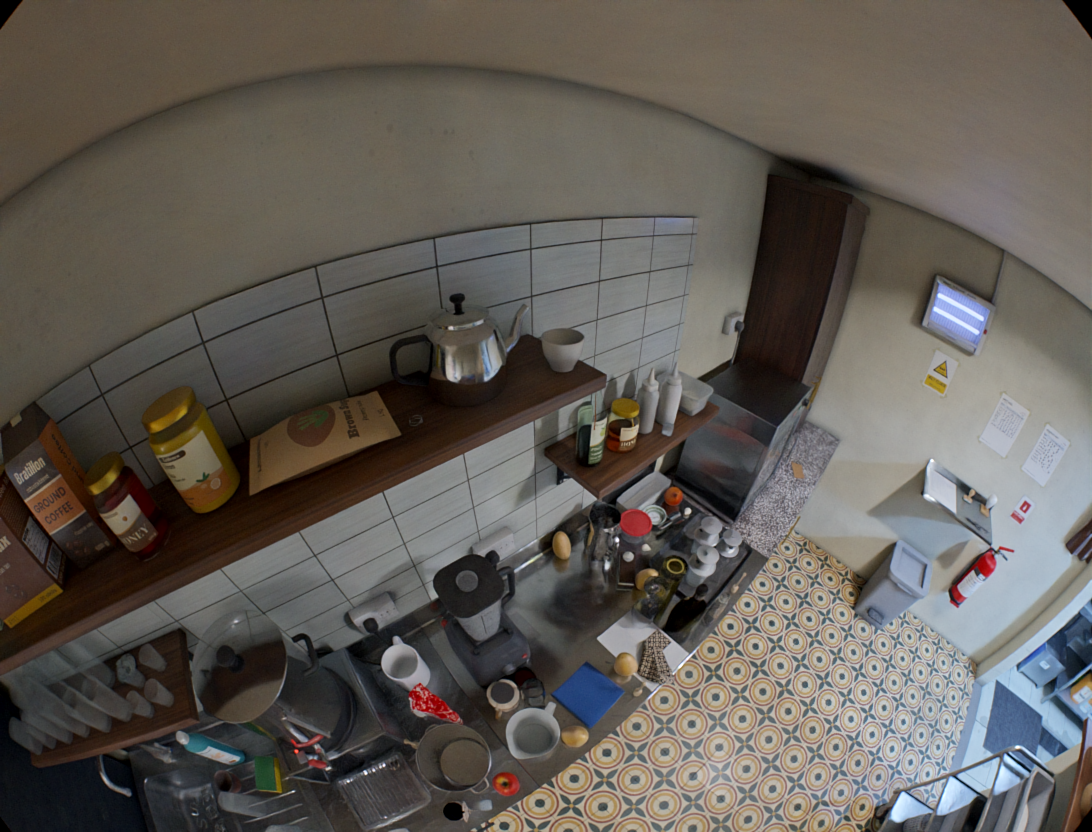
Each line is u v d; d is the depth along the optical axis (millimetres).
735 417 1251
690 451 1483
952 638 1305
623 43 331
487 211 616
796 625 1776
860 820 704
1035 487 807
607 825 1042
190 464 343
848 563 2024
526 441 971
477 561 815
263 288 436
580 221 741
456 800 638
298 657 541
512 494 1039
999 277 790
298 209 421
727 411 1271
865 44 145
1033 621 718
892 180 729
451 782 673
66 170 133
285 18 155
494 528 1062
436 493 855
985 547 1119
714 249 1133
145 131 203
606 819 1068
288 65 262
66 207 161
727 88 451
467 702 875
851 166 800
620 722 824
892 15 81
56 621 170
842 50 179
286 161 371
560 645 1026
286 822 478
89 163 159
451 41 318
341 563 760
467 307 553
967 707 893
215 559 337
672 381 1023
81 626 196
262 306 447
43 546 199
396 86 401
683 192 905
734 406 1239
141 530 299
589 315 898
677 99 603
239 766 569
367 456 487
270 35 174
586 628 1071
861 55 169
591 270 830
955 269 999
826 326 1364
